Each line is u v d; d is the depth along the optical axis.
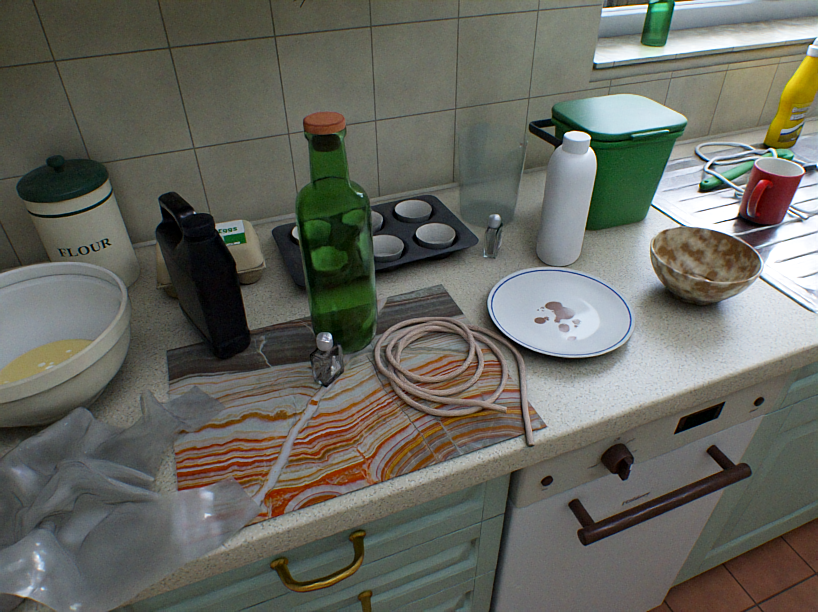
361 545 0.659
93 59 0.795
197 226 0.633
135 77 0.827
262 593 0.672
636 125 0.893
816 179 1.156
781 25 1.348
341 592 0.748
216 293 0.681
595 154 0.899
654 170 0.947
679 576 1.229
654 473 0.855
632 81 1.149
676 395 0.692
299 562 0.676
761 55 1.245
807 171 1.179
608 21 1.243
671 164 1.201
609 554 0.975
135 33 0.796
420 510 0.695
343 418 0.665
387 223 0.970
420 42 0.950
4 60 0.757
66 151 0.848
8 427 0.661
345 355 0.749
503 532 0.819
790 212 1.048
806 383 0.905
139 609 0.617
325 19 0.877
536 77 1.066
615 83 1.137
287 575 0.631
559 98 1.110
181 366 0.736
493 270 0.903
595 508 0.848
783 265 0.912
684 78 1.193
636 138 0.873
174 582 0.542
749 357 0.740
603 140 0.874
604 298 0.824
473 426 0.653
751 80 1.264
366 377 0.717
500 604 0.926
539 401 0.685
